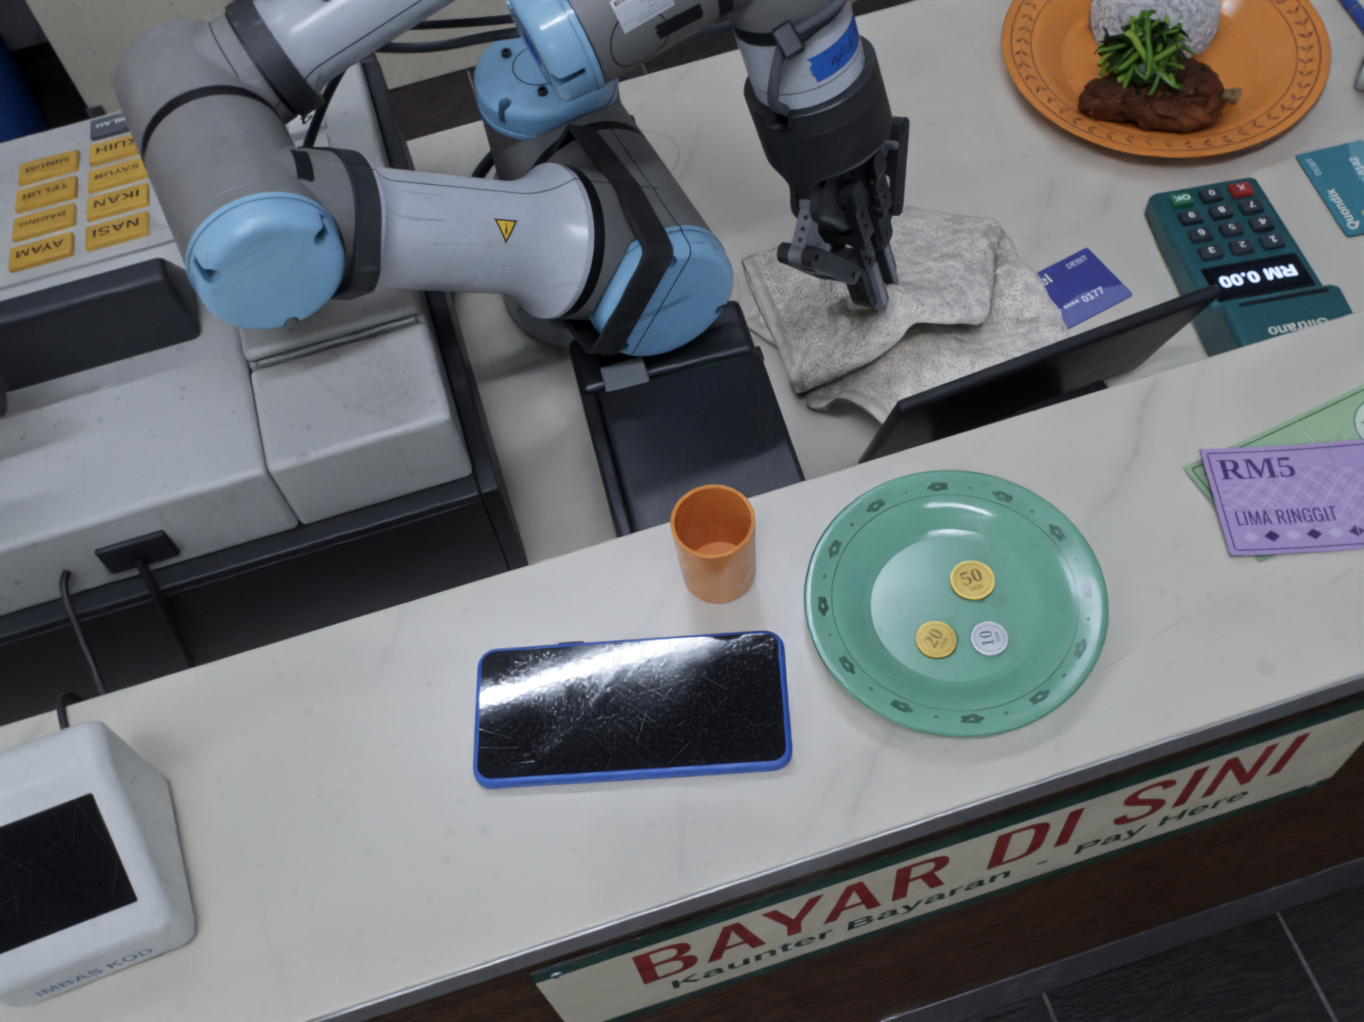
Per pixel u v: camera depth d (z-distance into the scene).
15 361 0.797
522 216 0.776
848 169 0.776
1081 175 1.068
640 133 0.881
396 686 0.716
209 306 0.684
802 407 0.979
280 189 0.676
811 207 0.794
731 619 0.721
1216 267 0.972
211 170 0.678
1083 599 0.695
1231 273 0.966
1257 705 0.675
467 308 1.049
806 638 0.712
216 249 0.660
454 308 1.025
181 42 0.728
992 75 1.130
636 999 1.024
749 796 0.672
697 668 0.698
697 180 1.097
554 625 0.727
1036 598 0.708
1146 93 1.059
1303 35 1.097
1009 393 0.871
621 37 0.677
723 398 0.861
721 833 0.663
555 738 0.685
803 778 0.674
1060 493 0.743
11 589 0.792
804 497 0.754
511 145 0.881
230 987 0.645
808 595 0.706
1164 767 0.932
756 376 0.867
